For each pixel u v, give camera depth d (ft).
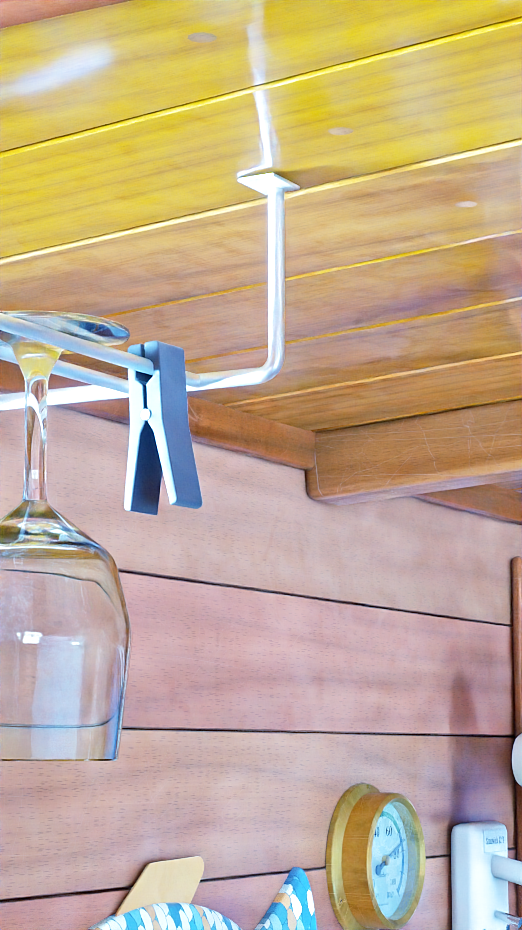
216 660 4.071
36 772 3.517
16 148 2.529
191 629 3.996
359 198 2.797
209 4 2.111
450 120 2.511
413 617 4.889
